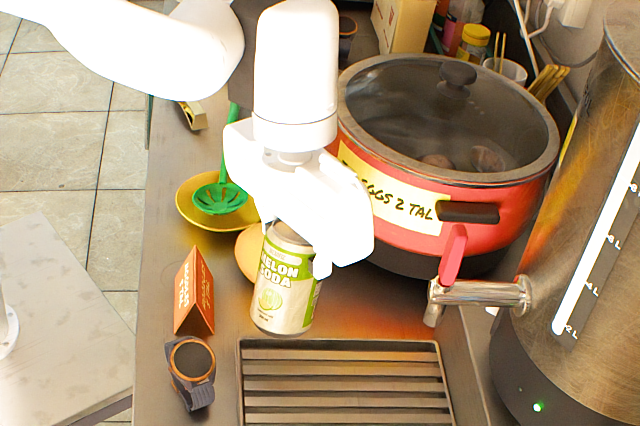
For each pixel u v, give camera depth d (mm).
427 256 1038
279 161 803
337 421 930
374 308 1061
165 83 681
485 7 1470
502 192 954
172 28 650
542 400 789
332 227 774
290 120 742
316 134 757
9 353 1194
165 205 1129
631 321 670
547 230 718
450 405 959
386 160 938
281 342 991
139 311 1015
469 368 905
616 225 629
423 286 1094
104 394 1173
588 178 641
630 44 563
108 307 1264
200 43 658
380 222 1007
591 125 624
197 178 1137
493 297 760
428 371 985
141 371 965
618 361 704
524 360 791
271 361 989
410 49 1334
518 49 1377
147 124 1562
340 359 980
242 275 1068
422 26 1297
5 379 1168
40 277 1285
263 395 960
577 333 715
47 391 1165
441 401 962
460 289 755
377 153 942
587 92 634
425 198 956
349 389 956
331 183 760
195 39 656
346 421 931
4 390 1157
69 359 1201
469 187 935
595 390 738
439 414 951
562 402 771
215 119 1255
